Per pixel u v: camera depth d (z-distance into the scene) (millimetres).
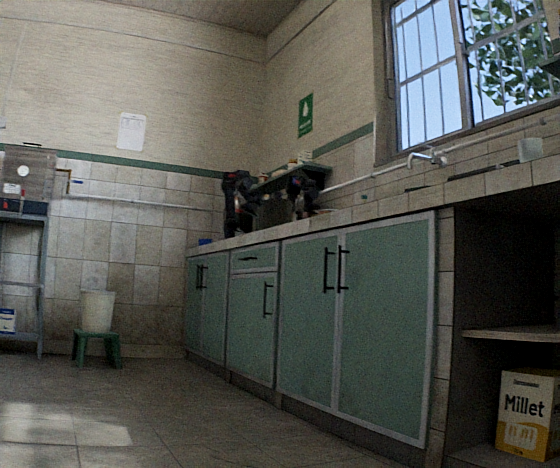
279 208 2497
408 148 2462
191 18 3883
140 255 3534
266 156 3951
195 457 1371
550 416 1044
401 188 2348
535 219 1396
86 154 3410
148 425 1679
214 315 2961
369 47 2701
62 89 3365
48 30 3331
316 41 3322
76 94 3413
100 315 2881
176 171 3715
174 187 3699
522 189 1033
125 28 3623
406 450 1341
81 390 2128
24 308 3109
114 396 2094
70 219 3322
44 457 1174
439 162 1971
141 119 3631
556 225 1479
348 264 1691
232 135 3966
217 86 3945
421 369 1296
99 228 3414
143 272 3532
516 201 1163
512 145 1722
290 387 1987
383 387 1439
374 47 2671
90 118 3452
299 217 2608
